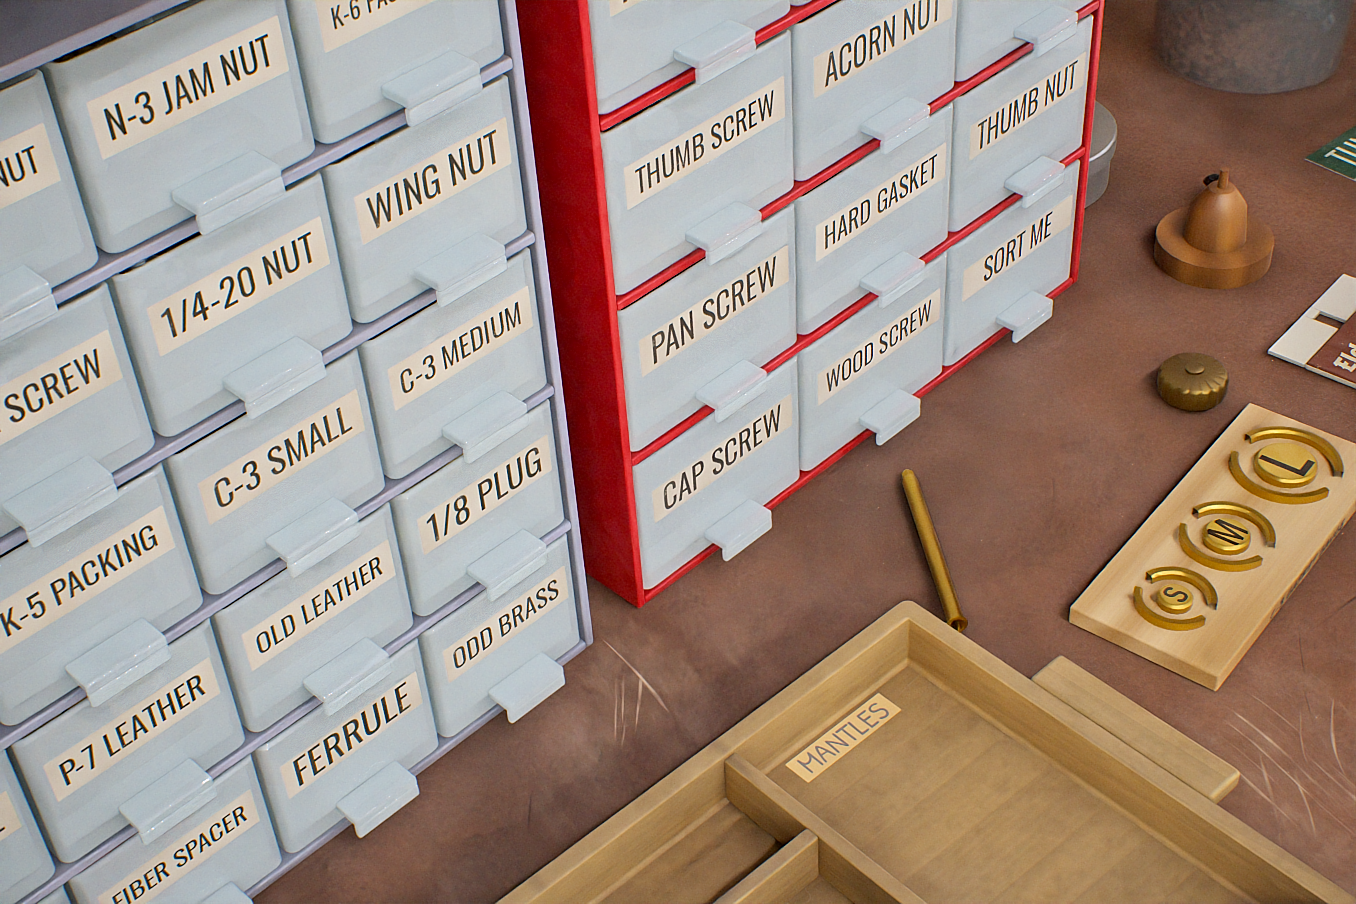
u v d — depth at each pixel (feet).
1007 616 2.526
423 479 2.288
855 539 2.654
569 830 2.298
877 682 2.420
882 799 2.282
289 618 2.078
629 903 2.189
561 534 2.371
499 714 2.444
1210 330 2.966
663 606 2.575
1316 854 2.213
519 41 1.956
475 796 2.345
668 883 2.207
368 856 2.285
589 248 2.213
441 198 1.969
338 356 1.964
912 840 2.234
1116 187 3.281
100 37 1.605
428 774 2.376
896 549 2.634
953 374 2.919
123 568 1.875
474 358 2.112
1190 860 2.191
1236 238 3.044
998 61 2.633
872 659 2.386
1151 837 2.219
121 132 1.658
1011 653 2.476
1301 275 3.061
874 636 2.377
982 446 2.788
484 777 2.367
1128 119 3.445
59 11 1.622
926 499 2.708
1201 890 2.160
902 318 2.733
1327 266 3.076
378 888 2.248
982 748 2.333
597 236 2.189
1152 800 2.198
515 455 2.237
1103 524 2.650
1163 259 3.079
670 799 2.209
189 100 1.694
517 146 2.036
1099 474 2.728
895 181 2.566
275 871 2.257
